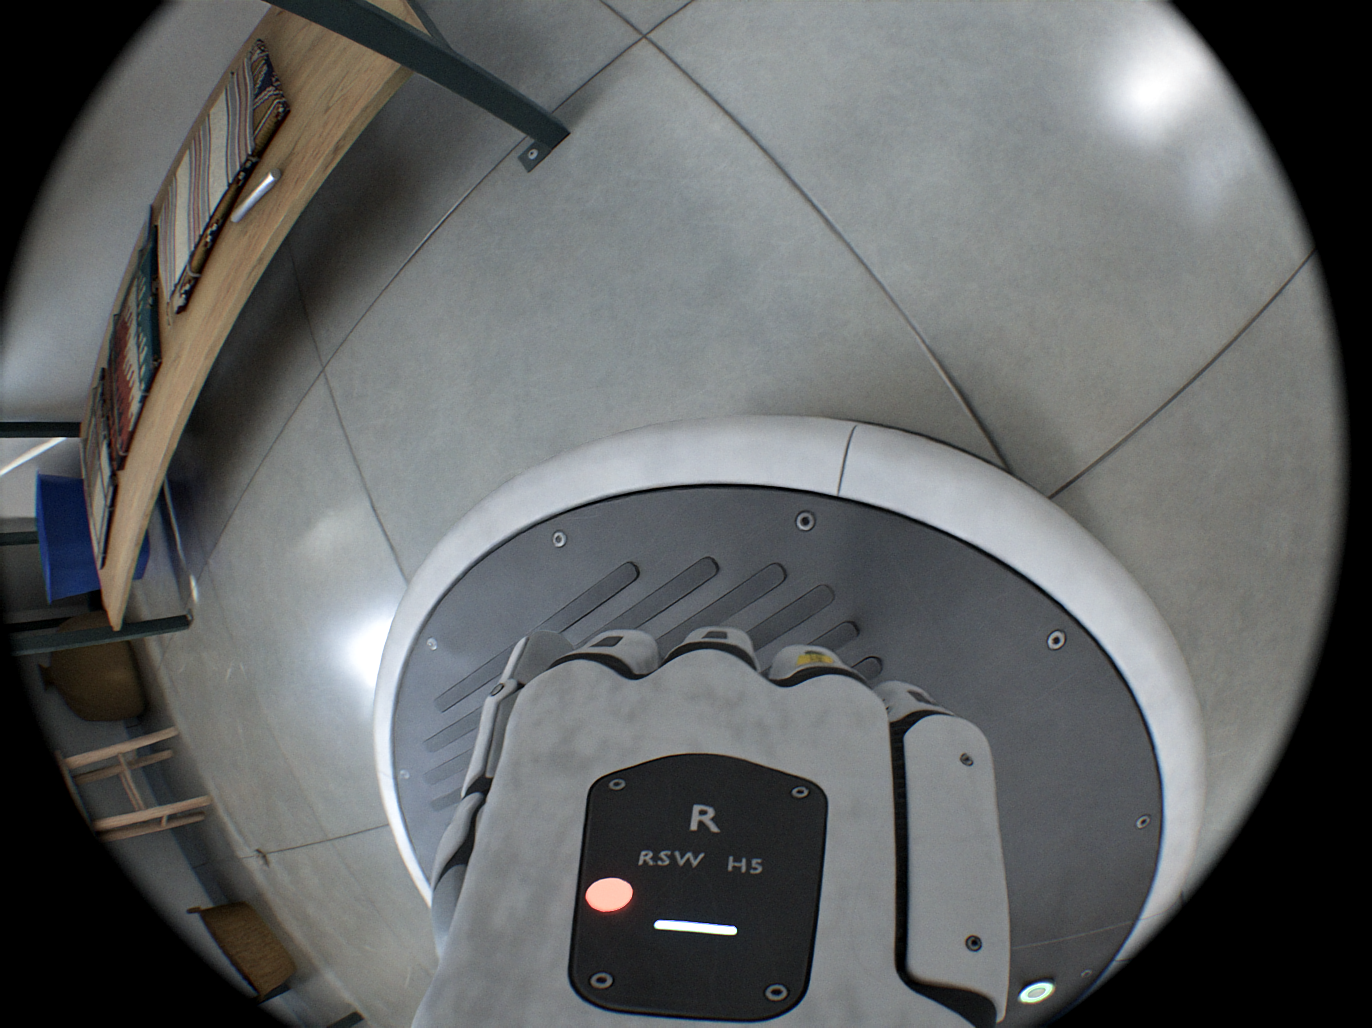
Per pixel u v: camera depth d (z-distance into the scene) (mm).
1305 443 297
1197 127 324
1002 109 415
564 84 603
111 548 823
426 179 691
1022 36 395
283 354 830
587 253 589
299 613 822
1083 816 187
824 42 480
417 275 692
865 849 59
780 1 495
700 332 541
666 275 553
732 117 522
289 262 833
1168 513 370
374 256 731
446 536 328
